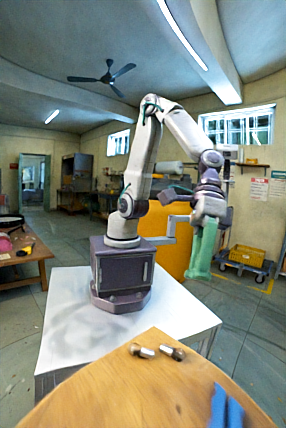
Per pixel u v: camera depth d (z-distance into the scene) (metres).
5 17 1.664
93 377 0.206
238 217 2.758
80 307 0.550
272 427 0.180
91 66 2.306
